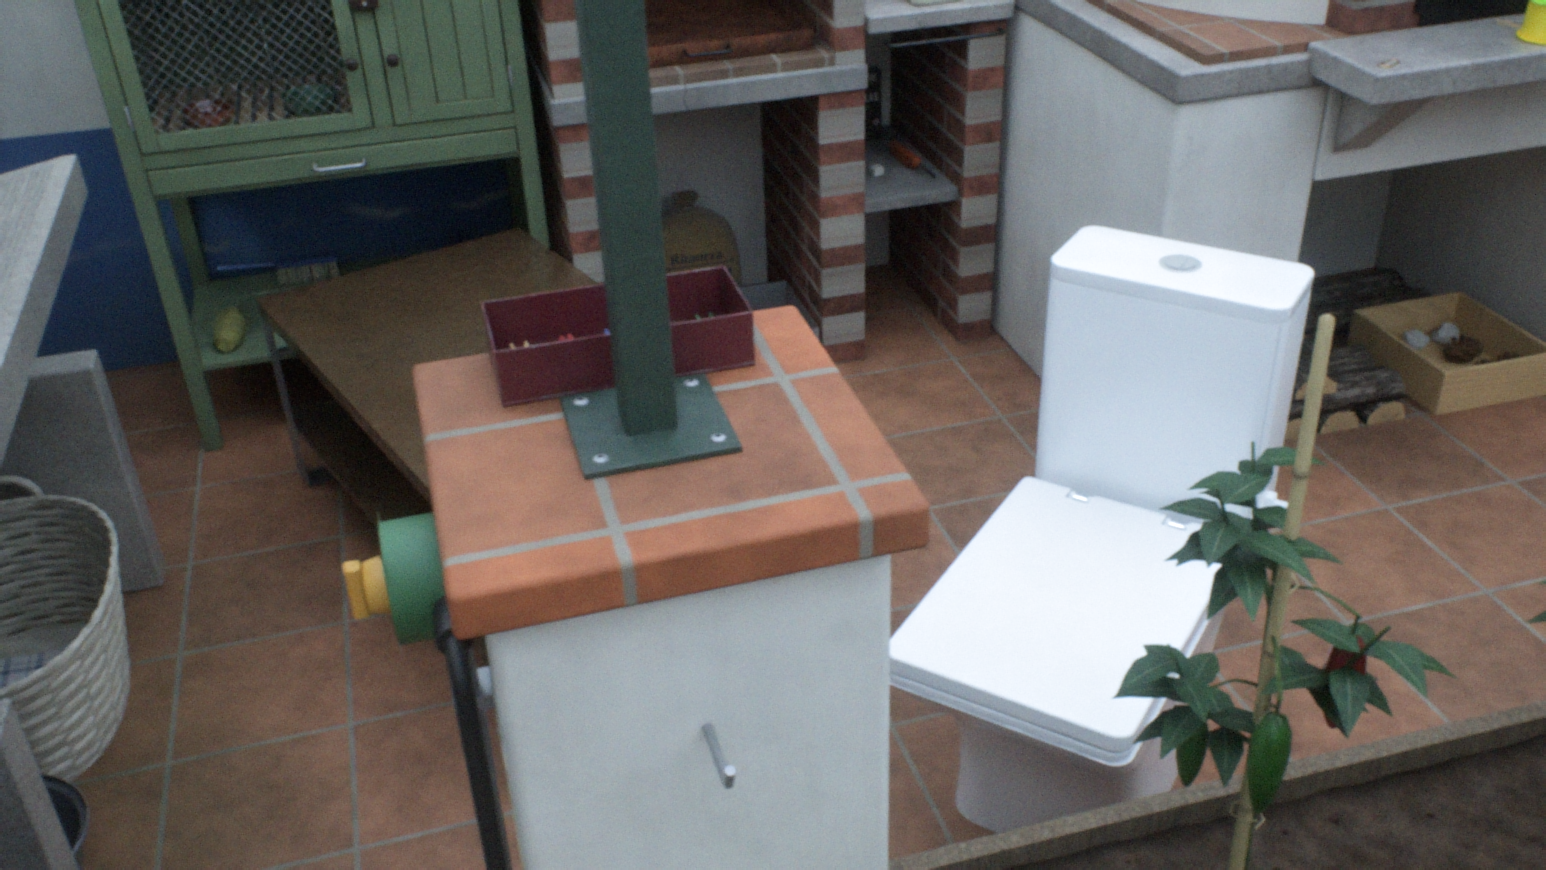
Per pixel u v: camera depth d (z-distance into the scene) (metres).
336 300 2.987
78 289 3.573
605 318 1.243
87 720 2.434
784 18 3.427
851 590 1.065
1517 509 2.993
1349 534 2.935
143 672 2.684
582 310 1.233
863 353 3.618
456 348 2.790
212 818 2.366
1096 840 1.730
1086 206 3.111
